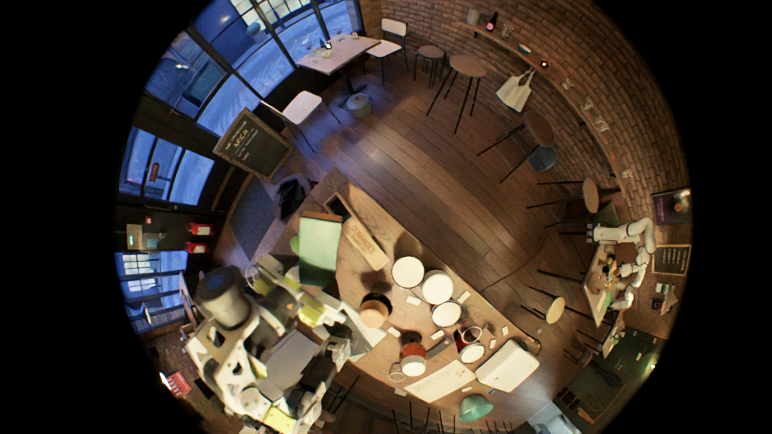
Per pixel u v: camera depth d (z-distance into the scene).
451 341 0.532
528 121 0.862
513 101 1.240
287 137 1.661
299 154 1.641
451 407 0.511
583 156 0.998
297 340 1.348
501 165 1.611
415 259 0.433
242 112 0.784
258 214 1.597
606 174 0.815
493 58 0.984
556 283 1.511
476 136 1.634
